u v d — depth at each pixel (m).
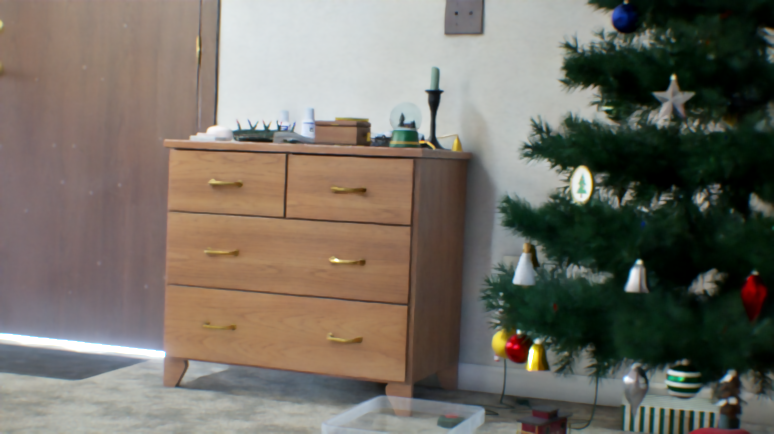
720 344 1.921
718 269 2.160
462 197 3.441
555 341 2.275
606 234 2.100
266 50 3.705
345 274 3.139
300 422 2.983
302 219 3.197
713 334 1.888
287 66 3.680
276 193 3.205
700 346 1.951
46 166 4.022
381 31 3.562
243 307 3.254
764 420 3.189
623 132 2.208
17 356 3.742
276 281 3.214
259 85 3.718
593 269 2.372
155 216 3.872
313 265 3.172
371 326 3.117
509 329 2.307
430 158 3.146
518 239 3.430
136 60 3.878
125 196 3.911
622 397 3.123
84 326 3.988
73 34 3.964
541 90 3.390
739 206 2.175
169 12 3.827
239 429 2.879
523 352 2.212
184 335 3.325
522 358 2.217
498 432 2.959
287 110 3.685
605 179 2.499
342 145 3.391
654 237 2.056
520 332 2.235
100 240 3.953
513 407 3.264
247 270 3.245
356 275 3.127
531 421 2.626
